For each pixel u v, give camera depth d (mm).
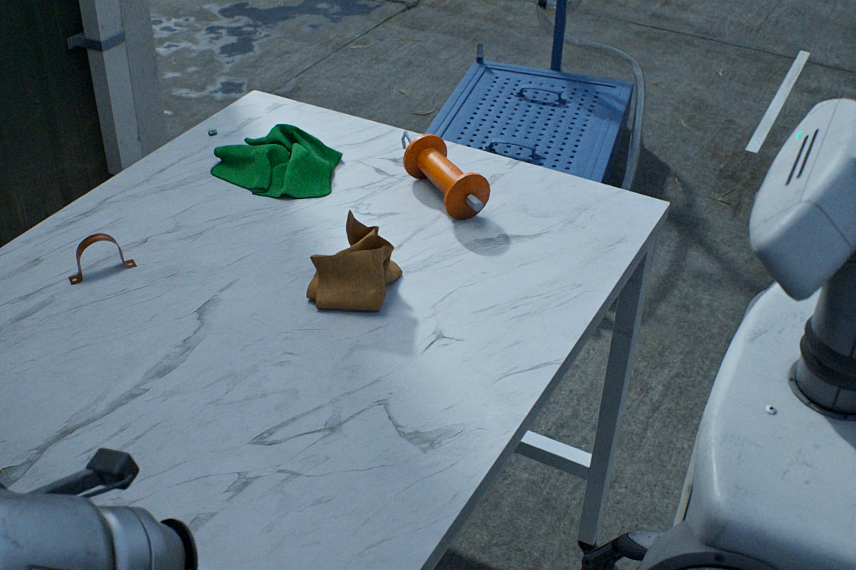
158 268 1289
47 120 2315
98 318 1201
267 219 1390
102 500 964
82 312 1210
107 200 1427
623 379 1603
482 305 1235
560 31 3166
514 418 1071
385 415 1072
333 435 1046
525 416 1074
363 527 945
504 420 1068
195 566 563
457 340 1178
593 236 1367
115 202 1423
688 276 2605
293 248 1331
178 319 1202
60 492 573
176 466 1004
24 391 1091
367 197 1442
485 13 4150
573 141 2832
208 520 948
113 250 1322
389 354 1155
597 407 2190
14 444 1023
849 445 620
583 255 1328
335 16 4096
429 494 980
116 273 1279
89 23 2241
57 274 1275
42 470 995
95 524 511
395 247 1337
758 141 3245
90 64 2311
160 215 1395
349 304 1207
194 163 1518
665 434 2122
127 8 2411
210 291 1250
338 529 942
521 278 1283
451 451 1029
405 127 3276
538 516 1933
